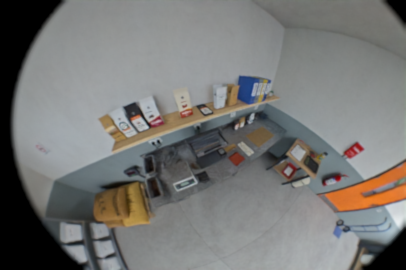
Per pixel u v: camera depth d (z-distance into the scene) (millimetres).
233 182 1432
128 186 731
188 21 266
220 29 408
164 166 793
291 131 1360
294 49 683
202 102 868
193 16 244
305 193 1019
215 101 752
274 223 672
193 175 762
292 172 1302
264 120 1618
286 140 1512
